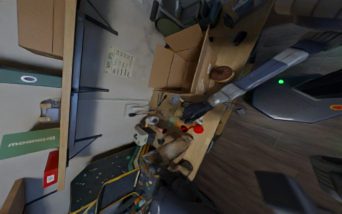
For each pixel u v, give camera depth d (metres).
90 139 0.586
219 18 0.451
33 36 0.231
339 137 0.684
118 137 0.727
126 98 0.659
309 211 0.052
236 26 0.402
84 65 0.446
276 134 0.891
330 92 0.460
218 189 1.205
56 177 0.370
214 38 0.463
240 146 1.071
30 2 0.216
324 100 0.593
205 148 0.469
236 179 1.083
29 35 0.227
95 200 0.390
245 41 0.379
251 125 1.015
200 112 0.336
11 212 0.349
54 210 0.585
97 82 0.506
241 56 0.386
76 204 0.368
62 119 0.295
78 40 0.337
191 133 0.526
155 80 0.441
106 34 0.463
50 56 0.306
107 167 0.542
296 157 0.808
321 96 0.541
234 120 1.121
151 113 0.789
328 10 0.084
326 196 0.708
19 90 0.346
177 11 0.474
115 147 0.741
